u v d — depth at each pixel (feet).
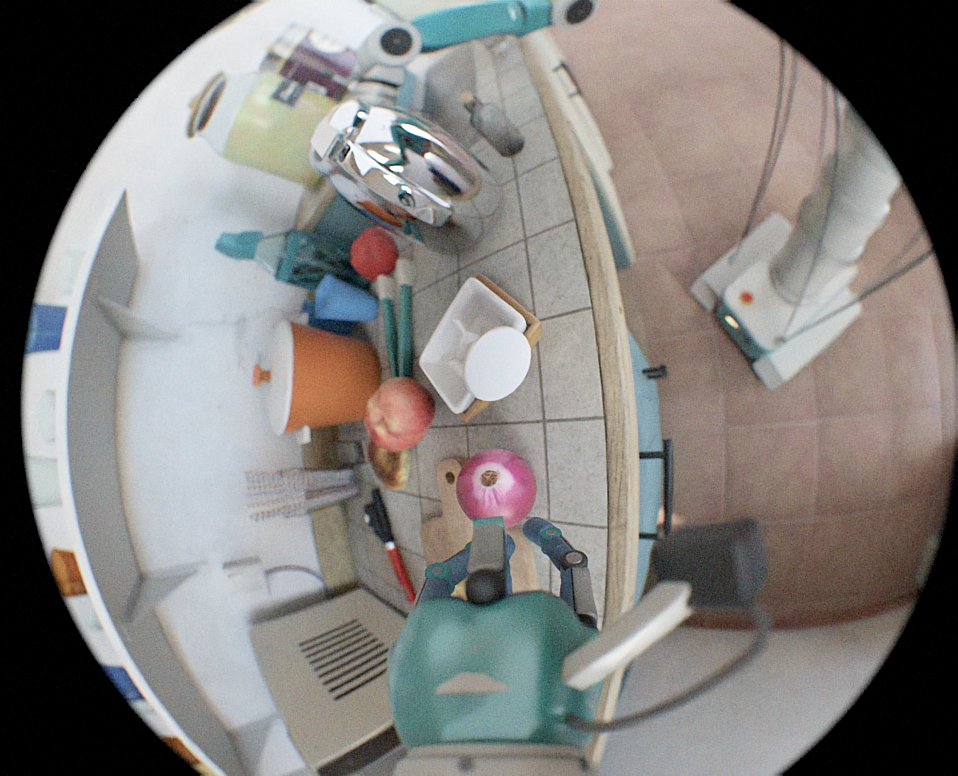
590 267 0.748
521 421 0.902
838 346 1.683
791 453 2.086
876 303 1.237
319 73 0.905
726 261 2.185
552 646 0.201
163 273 0.875
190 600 0.841
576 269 0.778
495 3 0.420
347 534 1.741
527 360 0.754
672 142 2.602
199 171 0.892
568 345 0.802
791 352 1.839
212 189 1.015
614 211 2.098
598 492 0.744
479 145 1.022
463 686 0.172
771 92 1.278
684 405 2.899
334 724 0.538
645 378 1.616
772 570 2.061
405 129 0.540
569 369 0.801
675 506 2.920
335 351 1.197
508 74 0.907
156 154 0.559
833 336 1.516
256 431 1.390
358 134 0.499
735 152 2.077
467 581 0.280
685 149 2.513
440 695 0.168
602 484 0.737
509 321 0.792
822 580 1.582
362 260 1.192
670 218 2.836
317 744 0.425
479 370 0.681
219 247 0.886
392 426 0.960
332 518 1.672
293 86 0.678
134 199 0.562
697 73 1.951
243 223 1.256
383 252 1.209
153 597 0.556
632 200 3.119
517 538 0.844
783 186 1.784
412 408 0.966
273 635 0.946
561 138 0.770
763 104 1.489
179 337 0.991
